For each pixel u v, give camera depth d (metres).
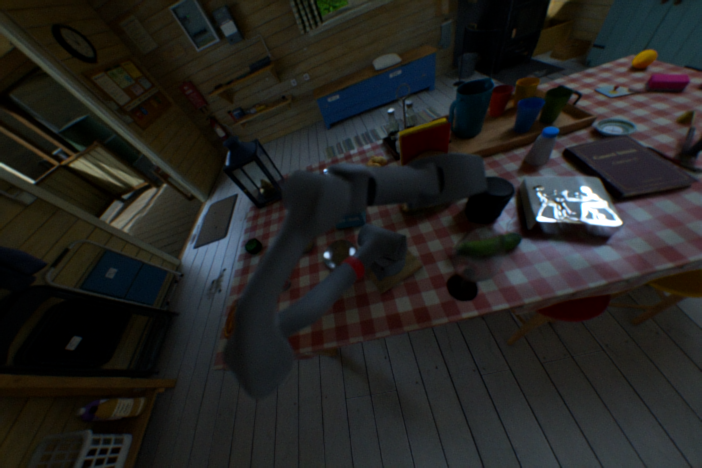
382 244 0.460
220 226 2.265
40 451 0.977
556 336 0.918
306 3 2.053
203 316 1.613
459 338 1.032
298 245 0.235
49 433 1.053
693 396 0.688
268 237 0.821
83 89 1.674
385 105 2.805
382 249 0.458
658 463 0.634
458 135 0.815
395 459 0.849
